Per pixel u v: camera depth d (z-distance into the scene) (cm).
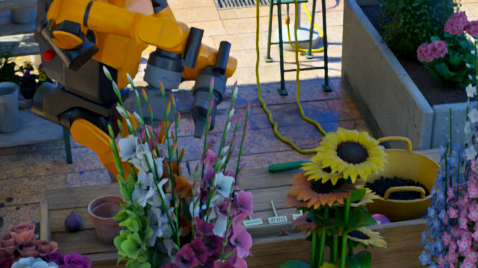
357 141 192.0
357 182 193.0
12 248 197.2
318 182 196.5
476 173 195.2
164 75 220.6
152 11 277.0
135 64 281.8
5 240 197.1
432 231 212.5
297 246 225.3
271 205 260.5
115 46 264.1
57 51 253.7
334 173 191.2
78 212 258.7
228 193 188.1
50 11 231.0
